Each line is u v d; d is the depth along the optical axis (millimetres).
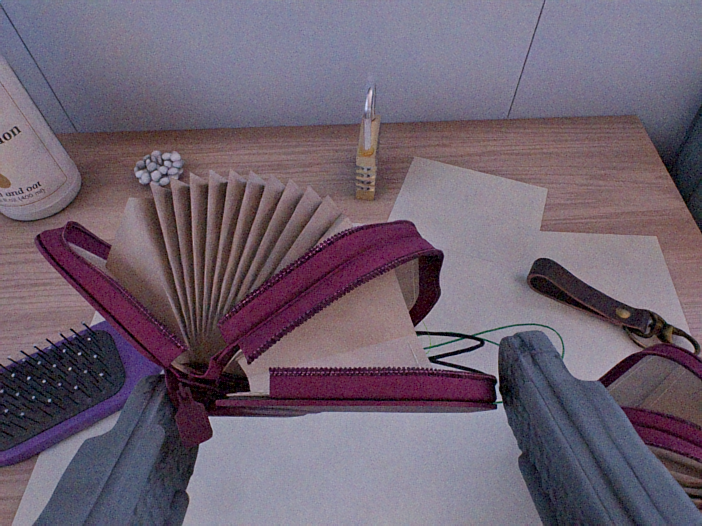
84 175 429
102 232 394
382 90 436
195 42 391
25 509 283
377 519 279
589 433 96
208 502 284
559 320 348
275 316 121
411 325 142
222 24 380
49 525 92
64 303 359
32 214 393
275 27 384
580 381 109
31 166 364
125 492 98
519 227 393
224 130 460
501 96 446
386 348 138
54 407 299
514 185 418
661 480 85
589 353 334
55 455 299
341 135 455
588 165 432
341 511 281
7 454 287
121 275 147
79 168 434
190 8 369
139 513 105
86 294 130
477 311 352
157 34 384
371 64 414
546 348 122
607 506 82
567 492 99
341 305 131
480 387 120
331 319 131
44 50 392
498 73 426
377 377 113
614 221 397
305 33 389
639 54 416
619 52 414
